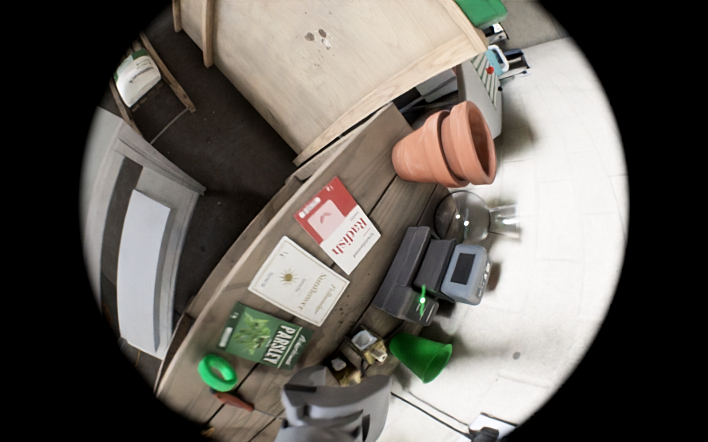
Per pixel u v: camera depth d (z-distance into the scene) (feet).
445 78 4.524
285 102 2.283
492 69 1.968
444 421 0.518
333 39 1.207
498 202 1.484
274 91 2.204
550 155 1.225
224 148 2.654
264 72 1.969
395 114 1.086
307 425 0.215
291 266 0.710
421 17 0.755
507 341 0.691
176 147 2.157
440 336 1.046
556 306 0.575
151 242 1.408
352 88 1.569
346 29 1.078
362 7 0.861
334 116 2.016
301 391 0.337
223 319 0.540
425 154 0.801
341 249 0.836
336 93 1.720
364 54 1.213
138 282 1.203
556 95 1.474
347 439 0.188
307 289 0.738
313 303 0.747
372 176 0.958
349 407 0.293
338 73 1.500
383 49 1.100
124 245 1.137
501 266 1.088
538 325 0.601
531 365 0.458
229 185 2.709
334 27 1.100
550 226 0.922
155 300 1.367
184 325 1.399
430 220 1.216
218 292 0.554
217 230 2.568
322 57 1.421
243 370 0.535
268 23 1.264
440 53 0.811
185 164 2.270
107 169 0.325
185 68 2.041
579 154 0.898
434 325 1.145
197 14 1.296
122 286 1.012
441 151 0.711
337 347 0.812
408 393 0.823
